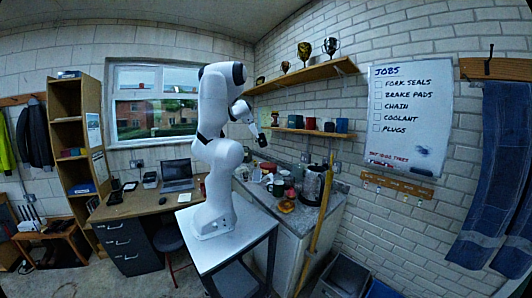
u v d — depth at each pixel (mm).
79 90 617
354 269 671
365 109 682
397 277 450
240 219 558
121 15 656
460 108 269
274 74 1367
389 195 582
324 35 813
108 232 550
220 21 1123
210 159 429
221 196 473
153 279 701
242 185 990
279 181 860
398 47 451
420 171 412
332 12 706
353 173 779
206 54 1319
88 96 598
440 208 344
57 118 428
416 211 446
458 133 288
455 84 270
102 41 652
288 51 1149
